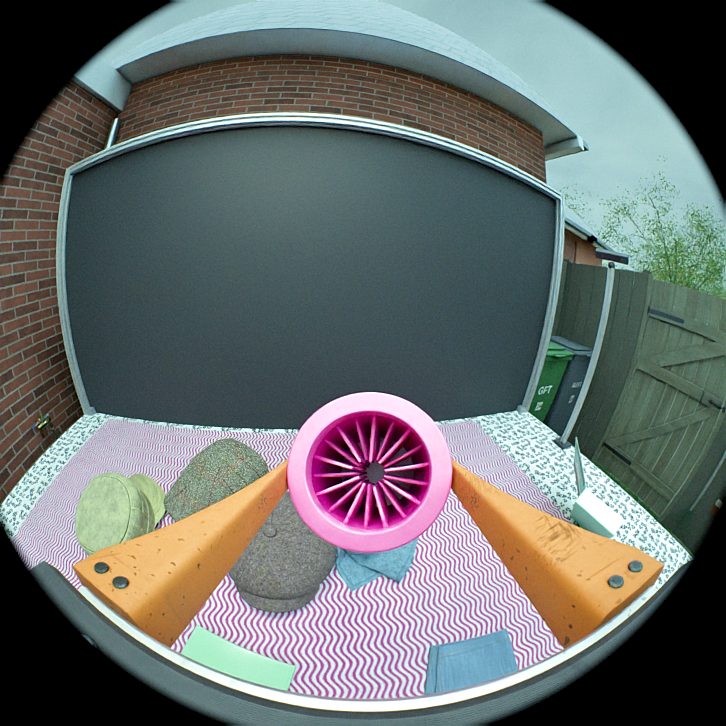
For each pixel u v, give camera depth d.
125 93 0.628
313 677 0.141
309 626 0.233
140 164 0.420
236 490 0.446
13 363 0.444
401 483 0.199
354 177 0.576
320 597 0.292
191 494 0.401
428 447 0.122
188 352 0.641
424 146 0.569
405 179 0.598
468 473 0.107
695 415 0.589
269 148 0.506
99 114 0.546
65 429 0.849
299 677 0.137
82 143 0.559
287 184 0.553
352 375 0.758
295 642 0.200
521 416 0.913
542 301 0.811
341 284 0.667
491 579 0.306
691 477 0.483
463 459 0.677
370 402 0.137
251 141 0.488
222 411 0.718
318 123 0.494
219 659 0.129
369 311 0.705
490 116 1.329
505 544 0.057
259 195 0.548
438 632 0.220
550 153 1.602
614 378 1.444
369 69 1.080
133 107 0.759
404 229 0.647
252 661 0.145
